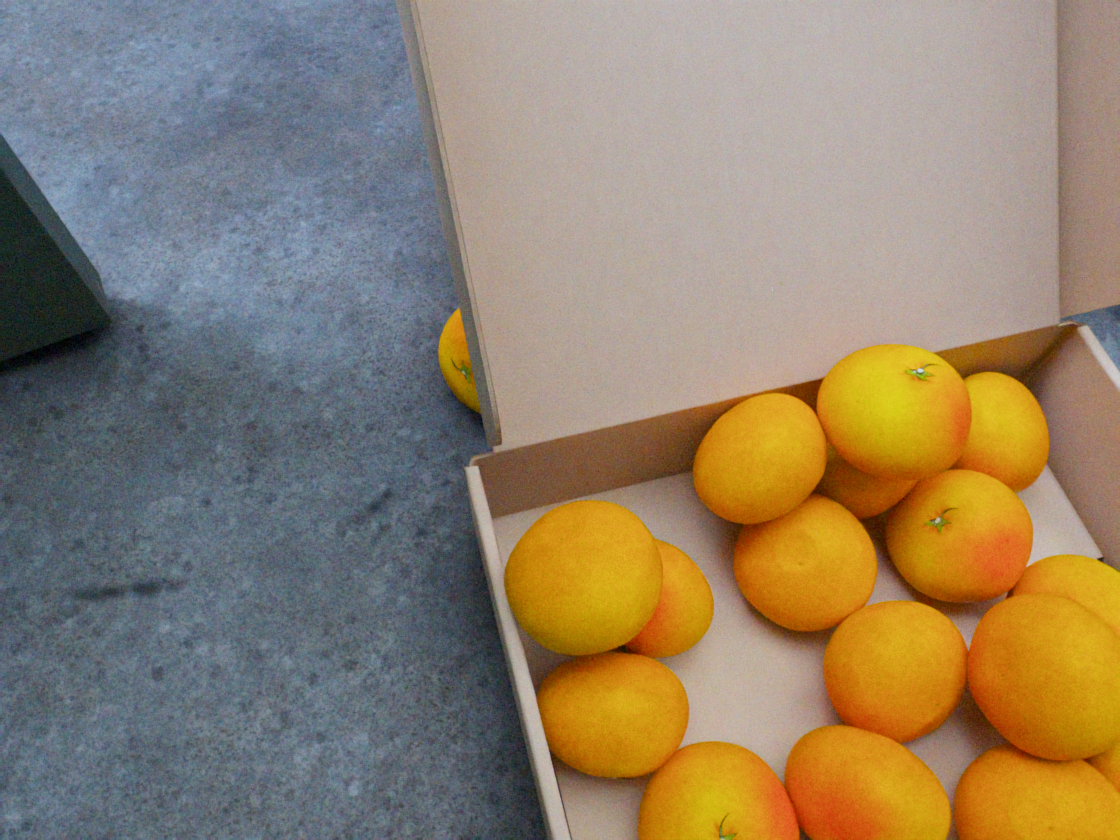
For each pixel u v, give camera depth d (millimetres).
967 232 410
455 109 352
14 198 408
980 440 422
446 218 328
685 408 404
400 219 560
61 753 397
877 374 369
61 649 420
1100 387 426
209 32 649
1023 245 417
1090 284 407
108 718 404
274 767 395
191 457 473
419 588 438
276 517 456
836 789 338
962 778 370
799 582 392
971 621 431
